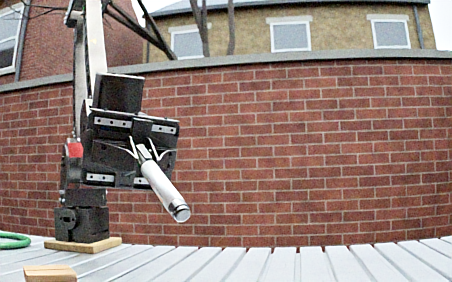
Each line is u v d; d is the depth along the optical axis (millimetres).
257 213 2535
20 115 2963
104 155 403
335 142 2483
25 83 2948
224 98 2645
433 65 2395
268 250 696
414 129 2389
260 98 2600
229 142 2612
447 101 2357
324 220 2450
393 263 525
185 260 619
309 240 2456
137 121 430
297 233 2475
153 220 2661
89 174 420
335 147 2480
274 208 2517
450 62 2370
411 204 2350
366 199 2412
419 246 609
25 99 2967
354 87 2490
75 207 710
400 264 498
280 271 525
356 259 605
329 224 2442
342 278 461
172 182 2659
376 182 2409
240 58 2619
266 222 2519
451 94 2354
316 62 2552
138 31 6315
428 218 2317
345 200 2437
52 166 2854
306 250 677
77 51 782
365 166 2432
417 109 2396
